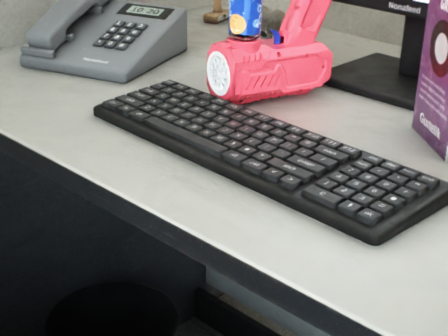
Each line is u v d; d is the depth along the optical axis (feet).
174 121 2.835
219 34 4.298
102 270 4.956
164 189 2.454
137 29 3.703
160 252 5.327
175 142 2.709
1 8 3.910
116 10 3.898
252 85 3.094
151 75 3.573
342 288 1.940
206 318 5.755
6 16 3.946
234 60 3.021
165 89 3.146
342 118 3.079
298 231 2.211
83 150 2.738
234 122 2.812
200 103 2.994
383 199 2.258
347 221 2.183
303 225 2.245
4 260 4.341
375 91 3.273
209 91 3.369
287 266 2.033
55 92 3.327
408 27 3.393
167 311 4.549
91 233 4.778
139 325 4.753
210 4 5.024
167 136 2.759
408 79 3.425
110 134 2.884
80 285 4.852
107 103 3.022
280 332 5.706
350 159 2.550
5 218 4.253
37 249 4.495
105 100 3.239
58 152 2.718
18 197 4.273
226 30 4.385
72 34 3.676
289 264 2.043
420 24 3.345
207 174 2.564
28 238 4.419
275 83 3.163
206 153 2.620
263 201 2.385
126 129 2.900
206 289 5.952
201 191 2.444
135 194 2.417
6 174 4.164
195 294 5.766
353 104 3.238
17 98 3.247
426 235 2.200
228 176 2.517
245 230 2.212
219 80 3.123
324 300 1.893
